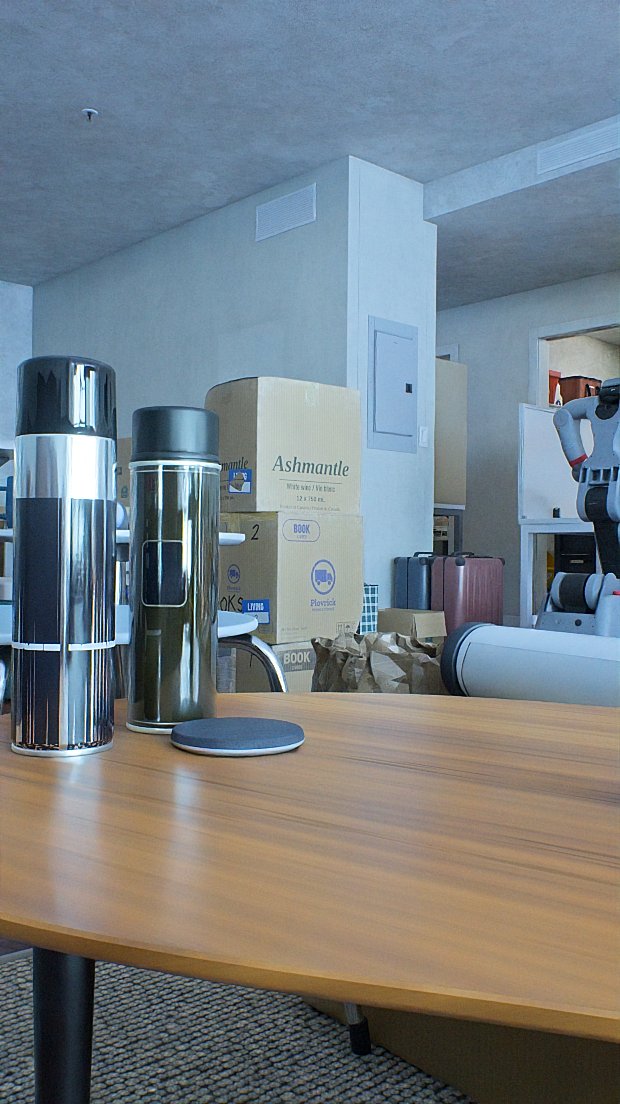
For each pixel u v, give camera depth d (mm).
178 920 336
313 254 5234
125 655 1262
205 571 692
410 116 4593
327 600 2470
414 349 5386
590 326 6461
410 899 359
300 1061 1010
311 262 5246
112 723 630
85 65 4145
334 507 2533
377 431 5181
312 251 5241
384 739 672
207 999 1148
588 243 5798
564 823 465
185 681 683
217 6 3687
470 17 3743
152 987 1177
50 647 600
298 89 4338
